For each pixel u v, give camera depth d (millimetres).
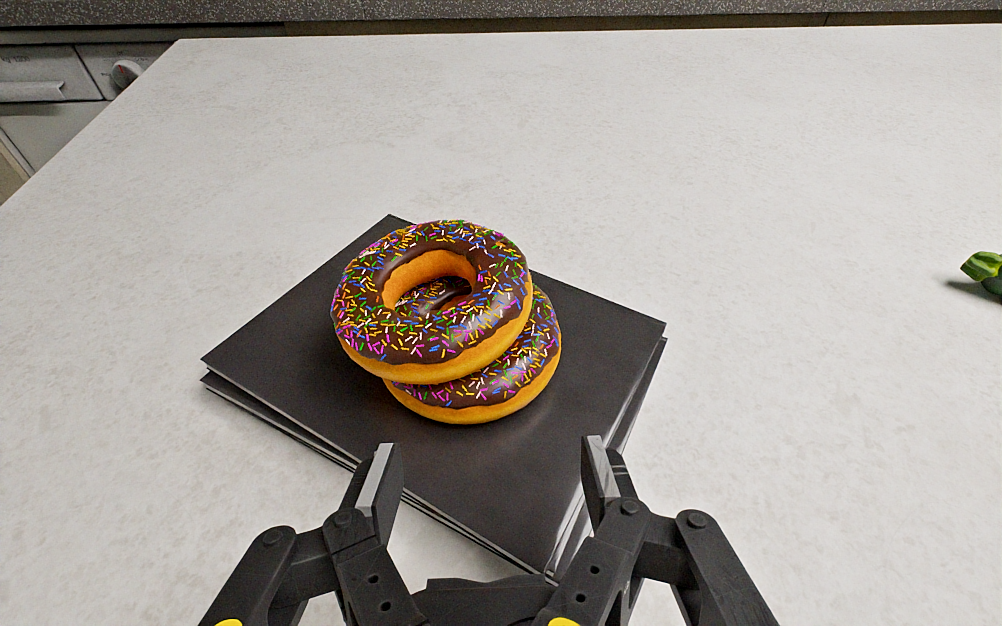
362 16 830
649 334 306
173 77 634
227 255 394
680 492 265
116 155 498
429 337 218
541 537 222
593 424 262
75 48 875
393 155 506
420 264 271
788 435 290
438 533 249
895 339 343
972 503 263
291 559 138
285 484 265
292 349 294
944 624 224
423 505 240
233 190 458
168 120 552
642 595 231
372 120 559
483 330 223
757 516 257
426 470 243
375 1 816
